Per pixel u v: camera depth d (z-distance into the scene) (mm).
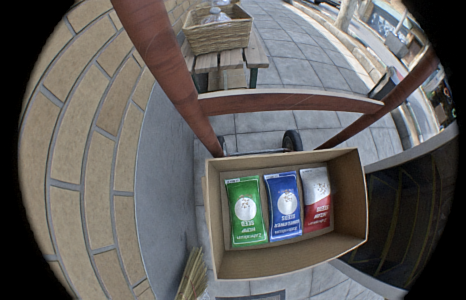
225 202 303
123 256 148
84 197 110
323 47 1147
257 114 821
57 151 63
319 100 116
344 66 1038
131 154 259
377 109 120
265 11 1596
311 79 929
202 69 385
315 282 474
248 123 803
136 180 266
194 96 99
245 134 780
